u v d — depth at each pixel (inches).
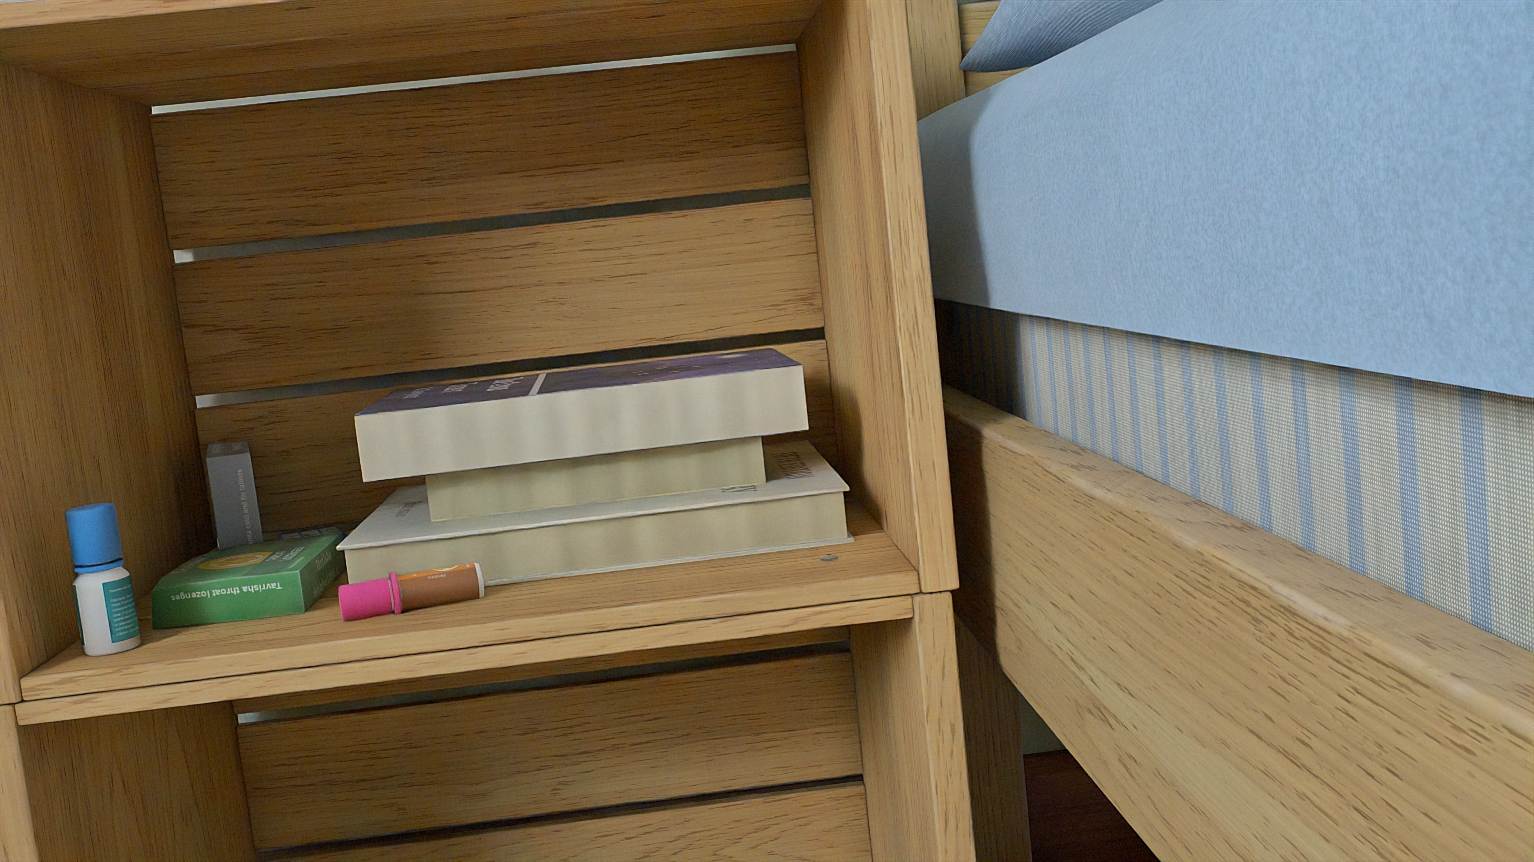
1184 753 17.96
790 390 30.93
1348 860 13.59
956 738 27.41
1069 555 22.35
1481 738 11.00
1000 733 38.57
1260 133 14.75
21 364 27.73
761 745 39.34
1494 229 10.92
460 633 26.62
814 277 38.05
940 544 26.97
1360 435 15.18
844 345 34.56
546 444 30.53
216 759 36.60
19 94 29.01
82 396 30.43
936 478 26.83
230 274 37.02
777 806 39.56
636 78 37.17
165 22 25.91
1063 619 23.16
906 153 26.14
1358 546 15.52
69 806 28.01
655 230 37.63
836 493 30.18
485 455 30.43
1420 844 12.15
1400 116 11.98
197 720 35.56
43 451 28.26
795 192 39.57
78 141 31.77
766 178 37.68
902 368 26.58
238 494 33.27
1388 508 14.76
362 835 38.86
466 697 38.79
